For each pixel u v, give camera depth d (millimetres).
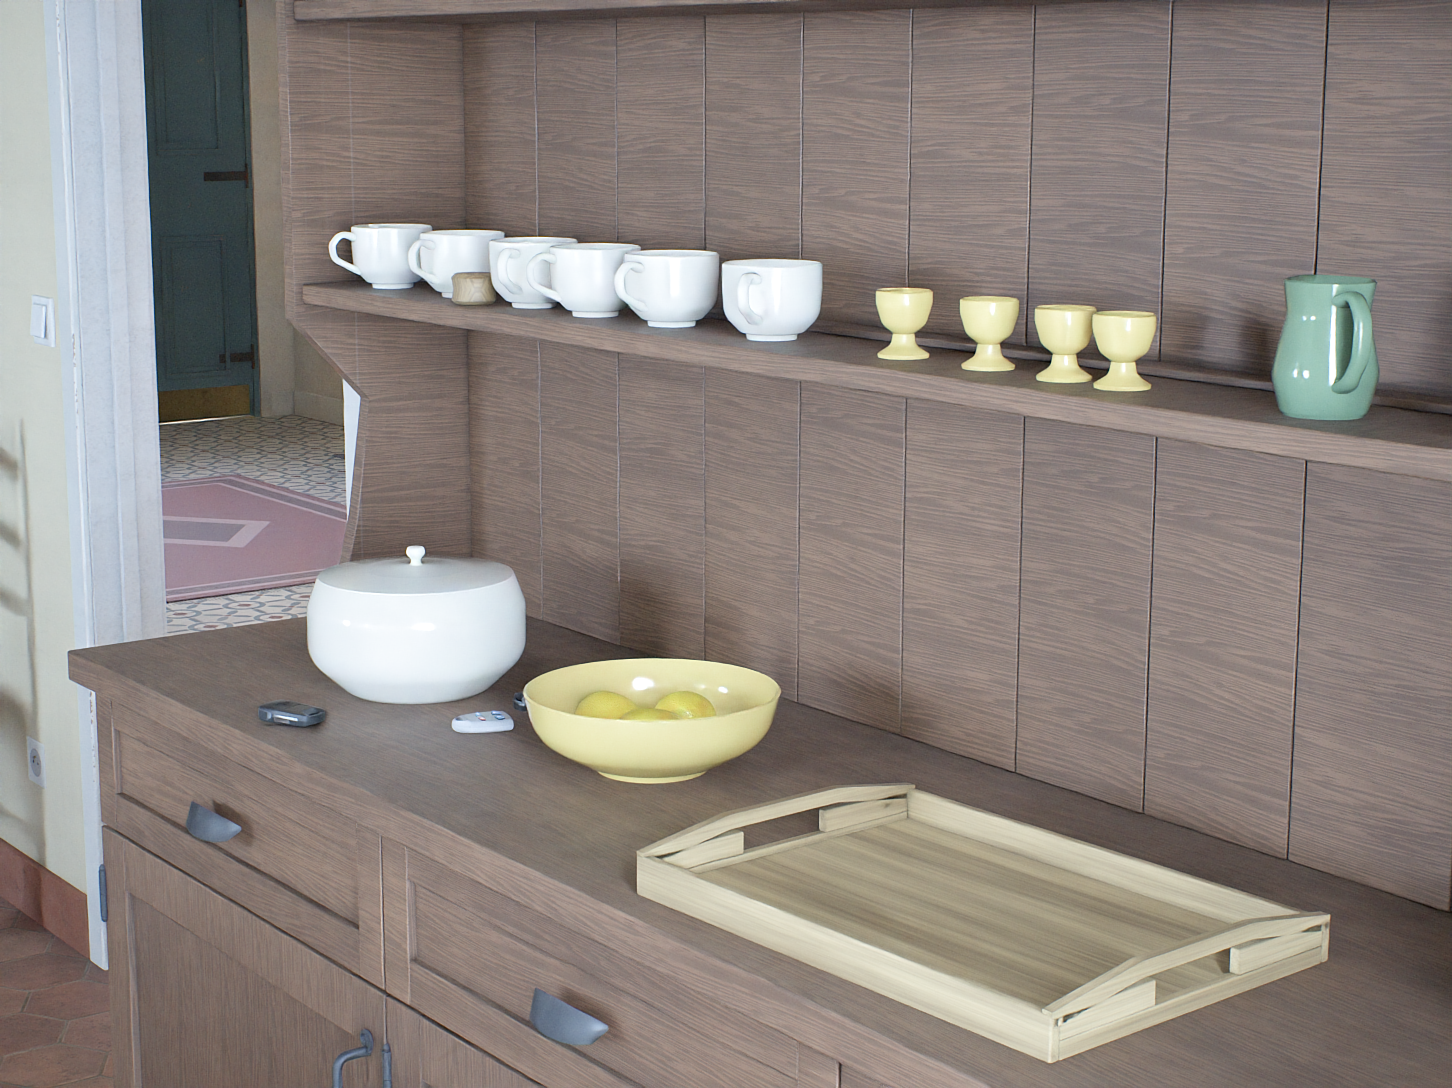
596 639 2805
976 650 2286
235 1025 2577
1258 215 1957
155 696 2563
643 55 2604
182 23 10460
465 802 2173
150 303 4029
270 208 10833
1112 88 2068
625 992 1958
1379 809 1927
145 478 4065
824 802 2036
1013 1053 1616
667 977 1891
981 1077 1577
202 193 10638
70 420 4005
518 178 2828
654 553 2693
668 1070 1920
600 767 2205
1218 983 1704
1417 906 1904
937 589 2321
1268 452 1693
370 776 2254
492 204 2880
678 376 2619
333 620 2486
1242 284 1979
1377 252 1868
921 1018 1676
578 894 1935
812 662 2488
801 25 2389
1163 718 2103
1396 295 1859
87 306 3958
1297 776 1991
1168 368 1943
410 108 2867
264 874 2469
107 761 2755
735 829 2097
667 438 2648
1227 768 2051
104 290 3971
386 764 2293
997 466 2235
